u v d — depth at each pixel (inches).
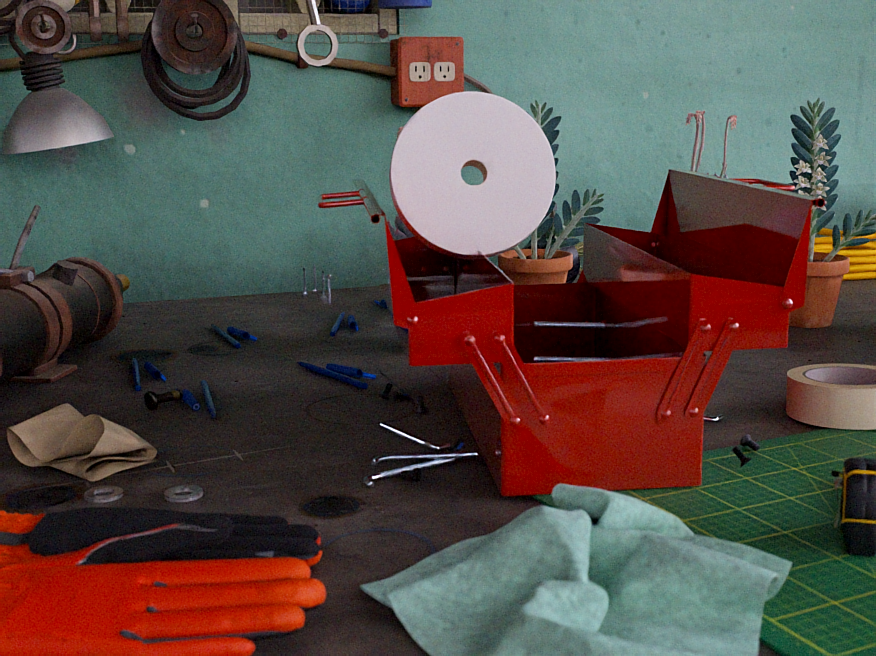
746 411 43.78
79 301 51.79
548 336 48.18
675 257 45.32
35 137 58.08
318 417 43.61
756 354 52.67
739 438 40.56
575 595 25.99
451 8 70.32
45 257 65.81
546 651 24.16
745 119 78.25
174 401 46.00
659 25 74.87
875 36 80.16
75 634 24.82
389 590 28.60
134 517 31.16
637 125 75.81
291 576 27.14
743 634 25.98
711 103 77.19
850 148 81.36
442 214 40.34
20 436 37.59
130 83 65.37
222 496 35.44
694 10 75.44
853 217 82.61
